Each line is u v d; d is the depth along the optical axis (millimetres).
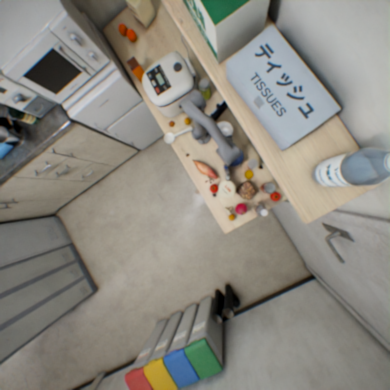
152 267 1820
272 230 1602
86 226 1945
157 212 1794
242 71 303
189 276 1752
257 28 316
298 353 1028
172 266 1781
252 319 1470
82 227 1955
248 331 1379
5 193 1213
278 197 865
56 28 667
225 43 311
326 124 322
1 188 1149
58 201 1744
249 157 927
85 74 876
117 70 900
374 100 248
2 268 1350
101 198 1903
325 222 654
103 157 1479
